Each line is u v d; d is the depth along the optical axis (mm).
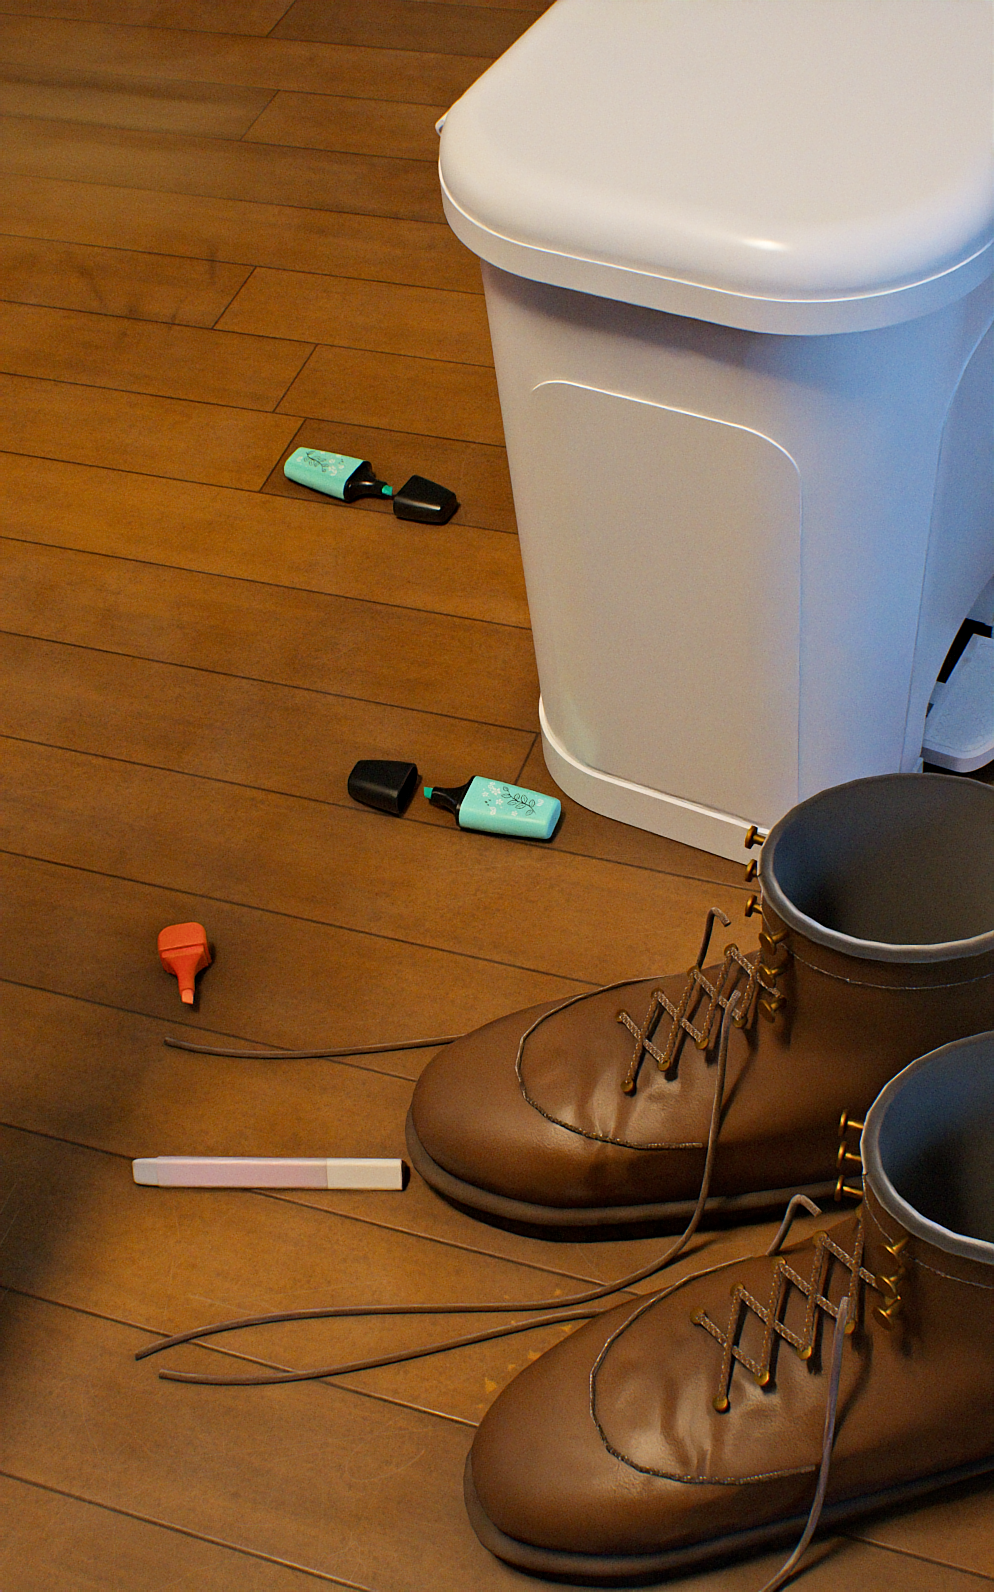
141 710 1264
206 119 1744
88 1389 959
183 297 1565
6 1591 897
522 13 1819
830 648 1004
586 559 1026
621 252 863
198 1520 911
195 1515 913
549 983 1094
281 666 1279
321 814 1191
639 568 1011
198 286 1573
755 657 1015
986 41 924
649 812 1146
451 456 1405
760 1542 867
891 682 1040
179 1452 934
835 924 953
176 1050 1086
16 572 1363
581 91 927
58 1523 916
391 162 1670
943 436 940
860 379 885
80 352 1528
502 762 1206
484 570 1322
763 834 1110
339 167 1672
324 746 1228
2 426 1475
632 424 945
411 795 1195
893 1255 748
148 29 1863
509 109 917
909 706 1068
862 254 829
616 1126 940
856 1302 820
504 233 890
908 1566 869
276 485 1401
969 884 929
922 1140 829
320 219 1622
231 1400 949
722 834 1127
